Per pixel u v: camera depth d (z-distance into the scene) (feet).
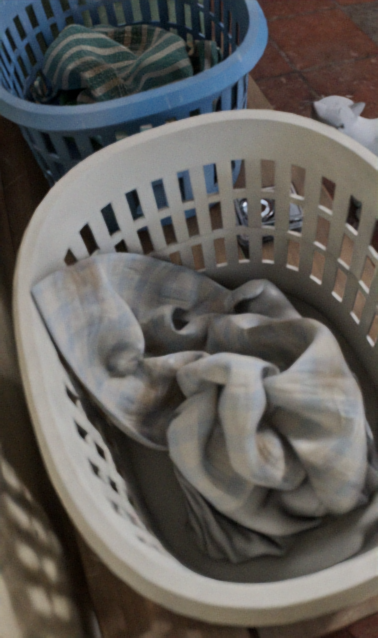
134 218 2.519
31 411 1.414
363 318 2.060
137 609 1.832
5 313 2.435
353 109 3.637
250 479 1.578
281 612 1.107
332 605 1.112
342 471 1.558
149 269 2.152
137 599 1.849
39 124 1.958
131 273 2.107
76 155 2.921
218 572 1.858
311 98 5.185
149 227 2.053
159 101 1.923
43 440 1.353
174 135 1.825
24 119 1.977
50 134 2.102
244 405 1.532
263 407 1.601
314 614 1.113
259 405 1.547
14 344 2.422
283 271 2.297
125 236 2.022
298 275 2.272
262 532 1.761
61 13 2.823
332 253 2.055
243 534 1.825
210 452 1.703
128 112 1.920
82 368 1.819
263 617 1.113
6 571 1.401
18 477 1.829
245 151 1.905
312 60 5.489
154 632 1.787
